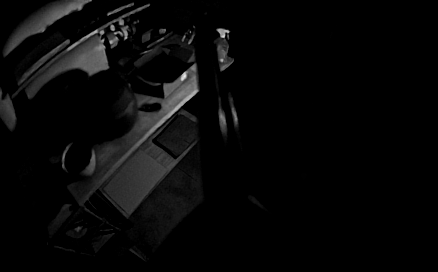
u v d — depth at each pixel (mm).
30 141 1747
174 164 1631
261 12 2359
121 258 1344
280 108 2380
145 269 1334
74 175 697
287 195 1814
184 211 1650
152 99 1074
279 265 494
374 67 1793
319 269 296
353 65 1823
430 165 1625
